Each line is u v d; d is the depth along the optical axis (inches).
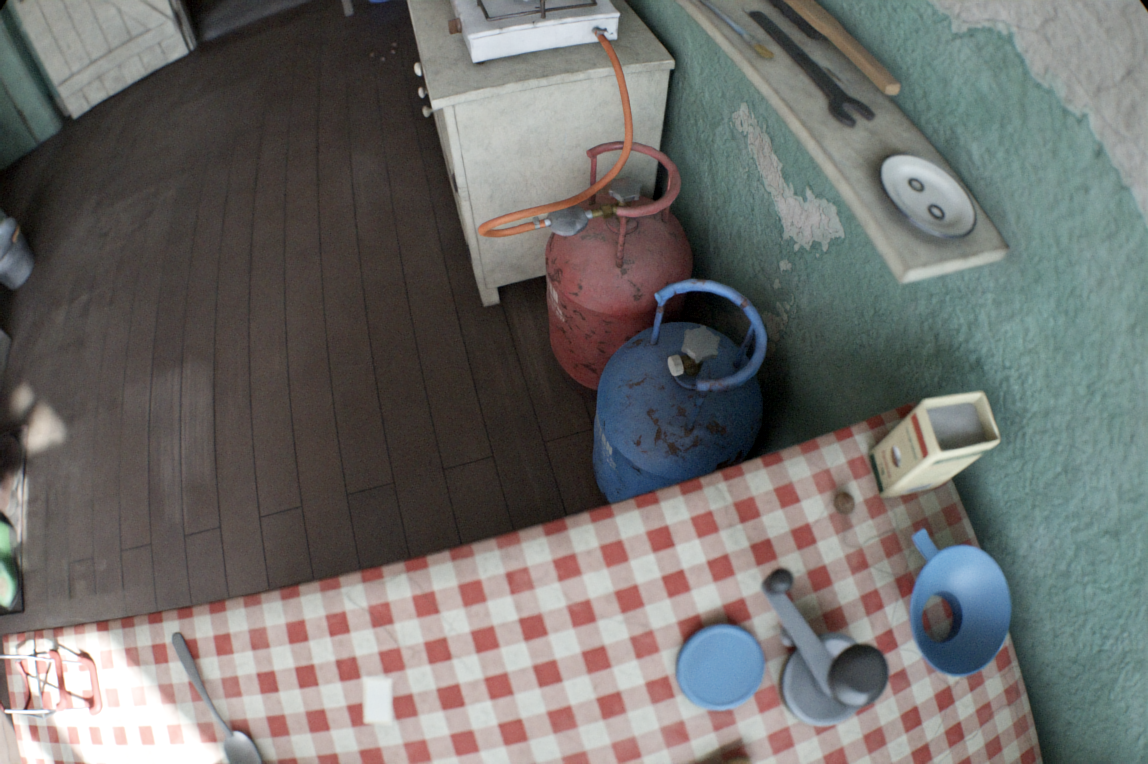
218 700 21.06
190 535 53.98
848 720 21.00
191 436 58.98
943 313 24.85
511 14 39.07
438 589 23.81
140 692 20.74
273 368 62.73
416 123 80.69
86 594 49.97
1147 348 13.45
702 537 24.79
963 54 17.79
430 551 54.18
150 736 19.81
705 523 25.06
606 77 43.48
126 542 53.14
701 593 23.74
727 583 23.90
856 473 25.93
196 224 73.46
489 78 41.22
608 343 49.85
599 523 25.10
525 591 23.83
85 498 55.11
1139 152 11.45
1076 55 12.38
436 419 60.06
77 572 51.01
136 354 63.89
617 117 47.55
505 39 40.34
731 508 25.33
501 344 63.84
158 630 22.24
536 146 48.10
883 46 22.24
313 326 65.11
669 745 20.95
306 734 20.76
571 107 45.36
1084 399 17.10
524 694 21.95
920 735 20.34
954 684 21.24
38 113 84.54
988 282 21.27
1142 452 14.30
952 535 24.42
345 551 53.97
